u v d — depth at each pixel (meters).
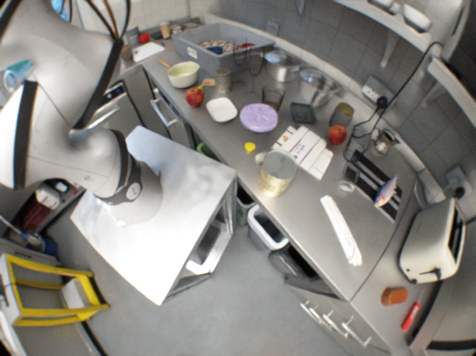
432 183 0.487
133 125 1.168
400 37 0.331
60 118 0.128
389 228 0.442
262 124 0.517
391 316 0.297
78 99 0.142
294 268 0.692
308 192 0.495
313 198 0.487
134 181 0.309
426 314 0.259
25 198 0.665
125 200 0.305
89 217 0.381
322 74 0.656
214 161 0.483
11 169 0.075
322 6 0.489
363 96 0.635
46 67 0.083
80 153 0.181
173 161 0.478
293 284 0.884
